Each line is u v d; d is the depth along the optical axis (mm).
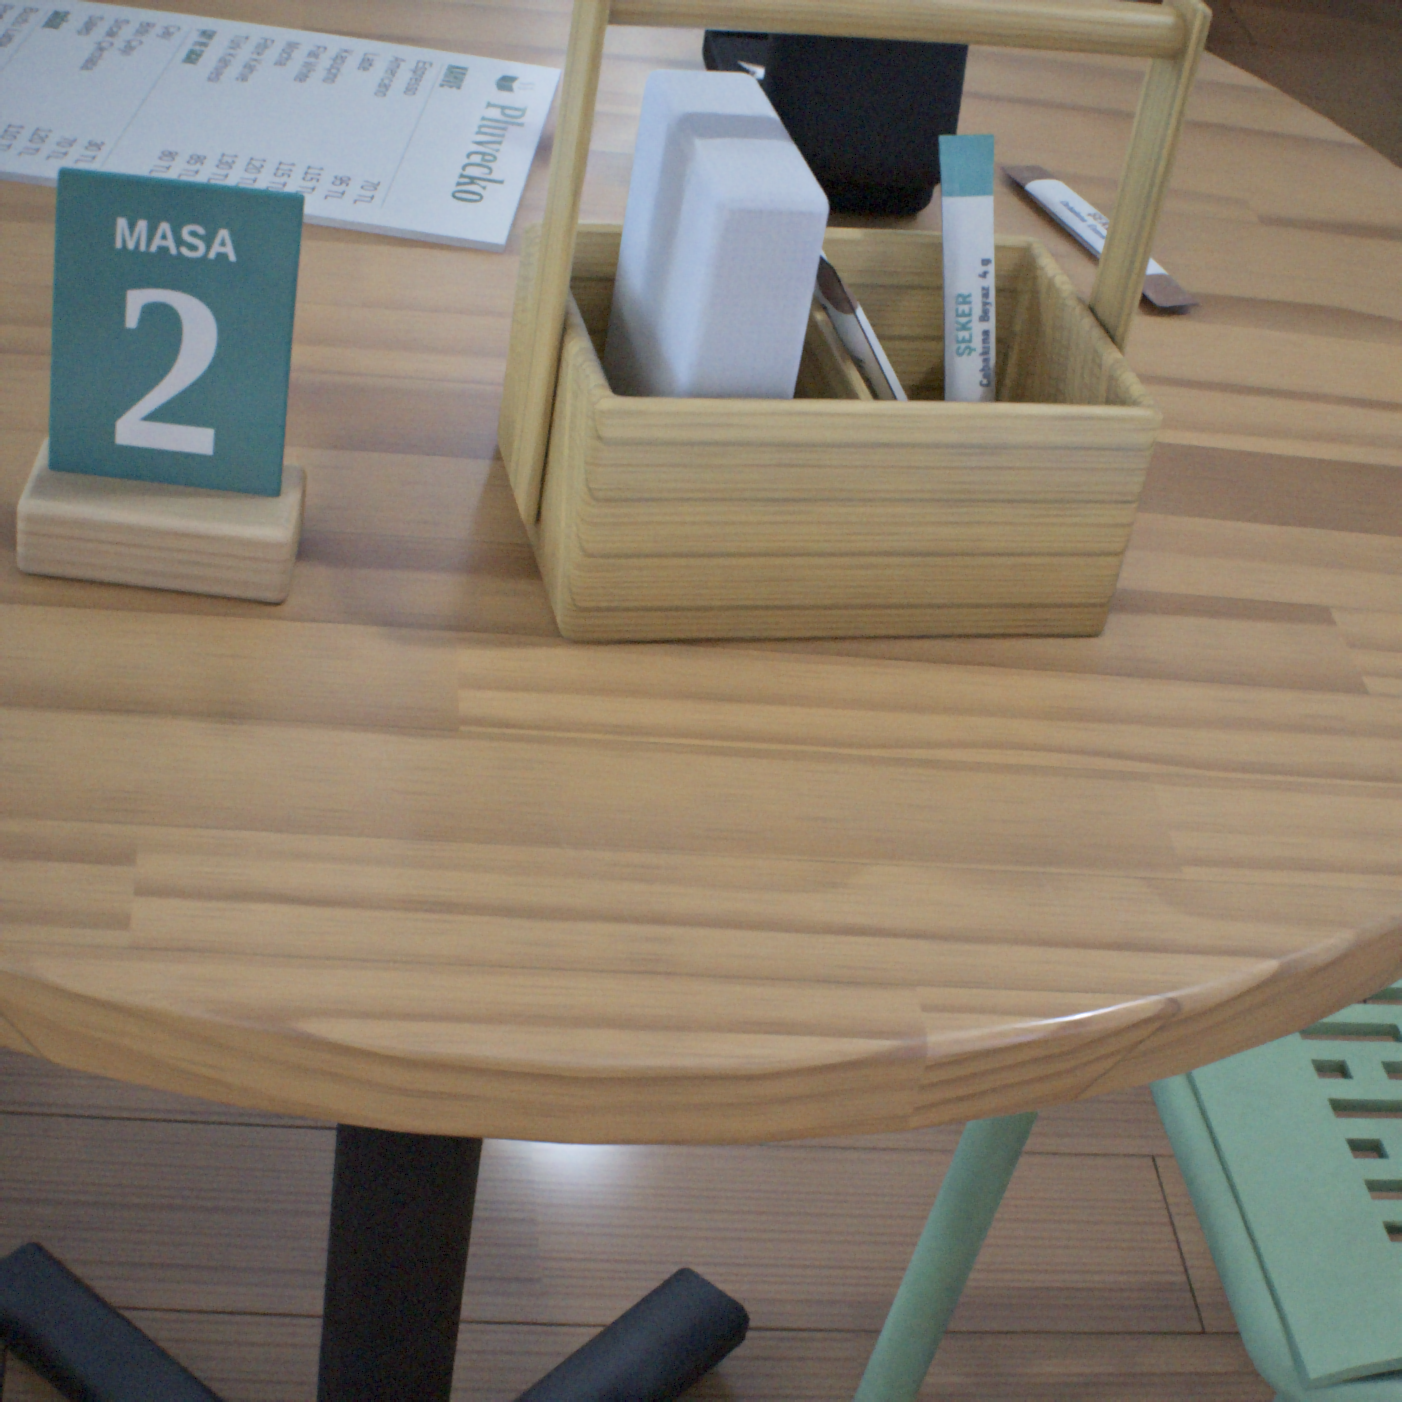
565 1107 589
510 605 708
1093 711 713
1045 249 766
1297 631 762
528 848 632
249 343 662
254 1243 1511
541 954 604
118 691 652
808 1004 606
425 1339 1160
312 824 626
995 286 775
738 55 989
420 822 633
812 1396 1492
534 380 701
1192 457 830
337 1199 1124
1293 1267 1004
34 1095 1569
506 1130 592
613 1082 586
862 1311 1548
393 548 719
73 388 668
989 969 625
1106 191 978
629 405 659
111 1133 1556
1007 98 1032
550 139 935
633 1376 1424
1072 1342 1555
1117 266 727
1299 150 1044
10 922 582
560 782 653
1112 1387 1532
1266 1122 1060
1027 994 620
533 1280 1525
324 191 871
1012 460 697
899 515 699
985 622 728
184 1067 583
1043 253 764
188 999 574
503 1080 583
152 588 688
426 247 857
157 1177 1536
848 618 716
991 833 665
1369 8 3459
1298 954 648
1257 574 782
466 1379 1461
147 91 913
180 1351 1440
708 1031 593
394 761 649
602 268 739
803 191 650
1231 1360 1562
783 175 655
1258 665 744
